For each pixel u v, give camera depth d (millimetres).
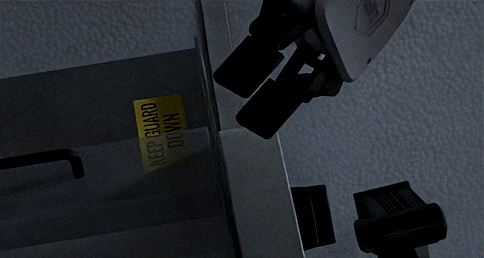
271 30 945
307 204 1276
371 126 1691
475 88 1691
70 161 1331
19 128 1456
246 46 951
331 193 1705
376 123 1690
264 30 949
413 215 938
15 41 1633
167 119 1449
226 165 1246
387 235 933
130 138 1436
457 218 1725
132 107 1465
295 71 1013
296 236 1202
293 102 986
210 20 1644
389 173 1705
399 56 1675
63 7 1629
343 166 1698
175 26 1645
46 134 1448
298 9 975
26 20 1629
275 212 1217
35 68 1642
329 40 964
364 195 1014
